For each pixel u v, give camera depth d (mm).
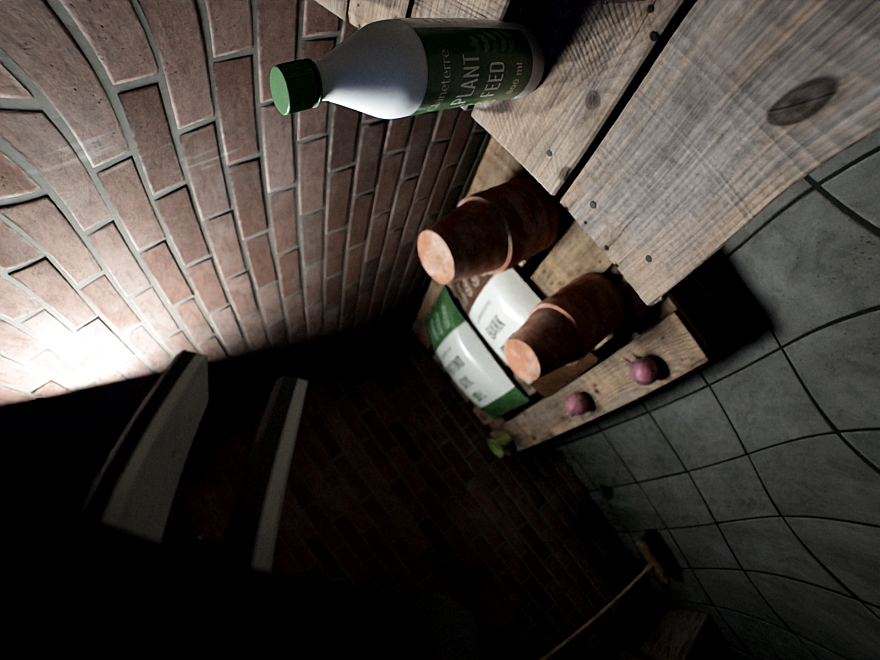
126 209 536
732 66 149
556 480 1869
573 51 221
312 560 1465
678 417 1207
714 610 1345
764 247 724
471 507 1718
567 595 1621
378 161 888
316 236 997
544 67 246
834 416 707
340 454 1688
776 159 153
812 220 601
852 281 589
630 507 1635
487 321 1231
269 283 1034
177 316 877
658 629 1534
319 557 1478
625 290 873
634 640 1555
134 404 1031
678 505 1356
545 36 230
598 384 1096
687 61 164
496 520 1720
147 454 66
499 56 217
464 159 1107
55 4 293
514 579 1611
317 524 1535
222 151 593
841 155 533
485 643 1451
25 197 389
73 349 670
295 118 636
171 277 755
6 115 326
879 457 676
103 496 53
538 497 1809
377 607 50
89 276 574
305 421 1711
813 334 687
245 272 926
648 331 867
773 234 688
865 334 607
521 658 1438
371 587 53
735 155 172
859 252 565
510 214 844
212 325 1016
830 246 594
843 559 830
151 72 380
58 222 445
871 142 509
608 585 1679
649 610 1644
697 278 855
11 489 868
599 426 1593
